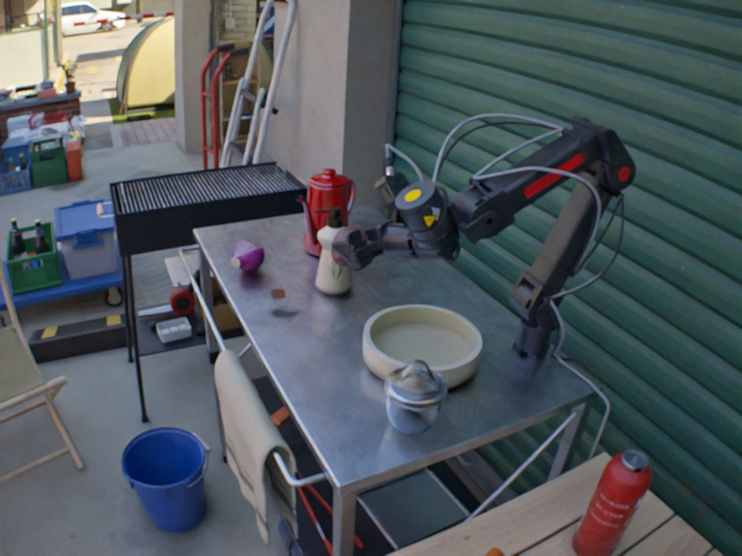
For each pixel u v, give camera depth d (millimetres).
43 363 2121
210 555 1444
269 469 995
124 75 6470
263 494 851
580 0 1092
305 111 2120
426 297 1182
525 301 952
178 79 4693
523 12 1264
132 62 6013
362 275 1252
